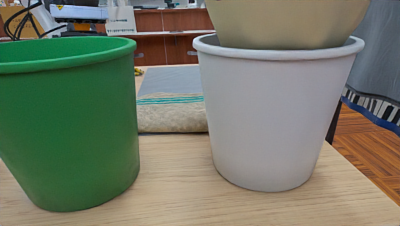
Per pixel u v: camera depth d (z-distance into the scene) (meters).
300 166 0.279
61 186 0.252
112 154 0.265
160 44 2.879
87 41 0.327
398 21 0.426
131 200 0.291
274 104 0.229
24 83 0.191
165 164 0.355
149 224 0.259
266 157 0.265
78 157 0.241
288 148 0.257
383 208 0.271
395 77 0.443
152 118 0.441
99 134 0.243
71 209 0.272
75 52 0.332
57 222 0.264
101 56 0.211
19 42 0.300
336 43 0.221
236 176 0.299
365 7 0.200
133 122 0.287
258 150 0.262
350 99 0.956
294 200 0.285
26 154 0.227
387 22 0.440
